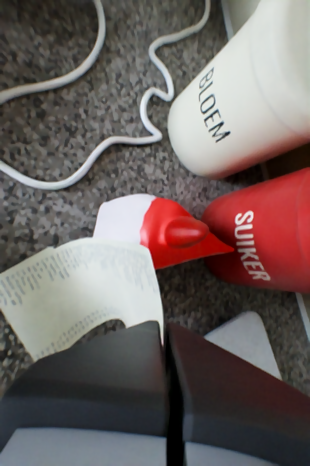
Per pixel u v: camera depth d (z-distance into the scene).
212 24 0.340
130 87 0.280
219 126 0.230
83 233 0.242
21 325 0.200
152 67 0.294
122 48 0.280
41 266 0.220
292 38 0.171
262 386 0.057
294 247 0.193
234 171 0.285
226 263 0.264
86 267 0.227
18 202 0.222
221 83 0.215
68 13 0.259
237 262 0.250
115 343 0.071
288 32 0.170
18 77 0.233
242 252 0.239
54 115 0.242
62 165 0.240
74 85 0.253
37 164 0.231
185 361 0.065
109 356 0.061
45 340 0.206
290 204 0.198
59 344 0.212
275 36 0.171
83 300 0.234
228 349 0.277
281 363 0.331
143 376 0.053
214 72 0.224
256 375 0.063
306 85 0.174
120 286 0.175
